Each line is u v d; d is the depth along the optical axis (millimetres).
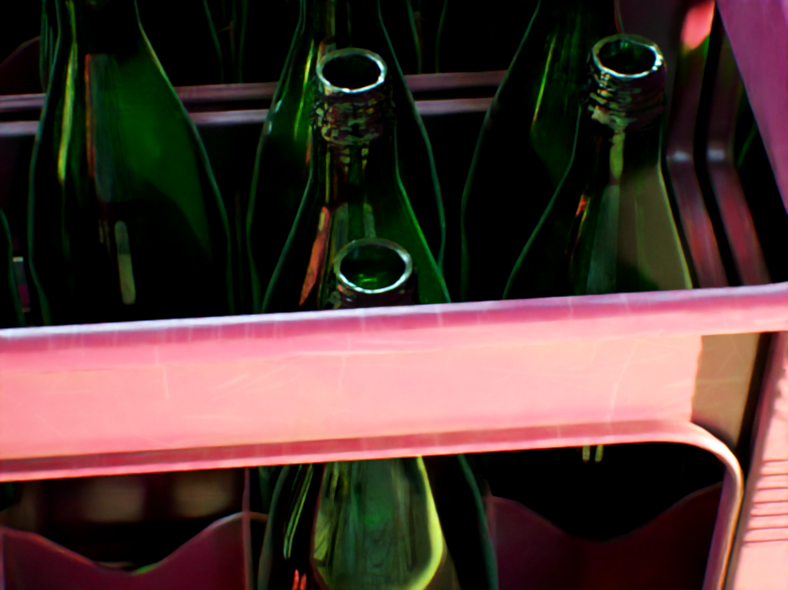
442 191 847
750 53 645
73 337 493
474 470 765
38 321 837
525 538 735
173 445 533
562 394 531
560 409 535
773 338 518
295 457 532
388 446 534
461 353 515
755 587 594
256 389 519
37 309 836
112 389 514
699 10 746
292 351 497
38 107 825
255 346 494
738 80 774
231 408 523
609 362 522
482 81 837
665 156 799
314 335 495
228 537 719
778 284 508
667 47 775
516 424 538
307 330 495
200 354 495
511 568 749
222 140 823
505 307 501
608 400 534
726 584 594
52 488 837
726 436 550
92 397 515
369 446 534
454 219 869
